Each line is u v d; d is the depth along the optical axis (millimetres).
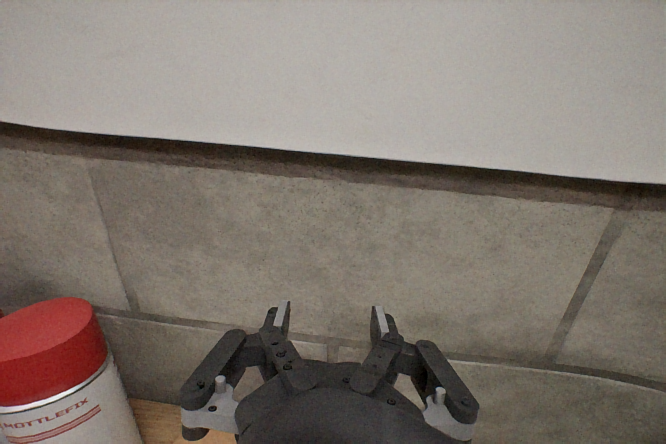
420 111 217
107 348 319
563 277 296
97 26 213
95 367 298
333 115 223
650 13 185
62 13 213
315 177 277
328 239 303
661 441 372
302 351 372
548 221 274
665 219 265
